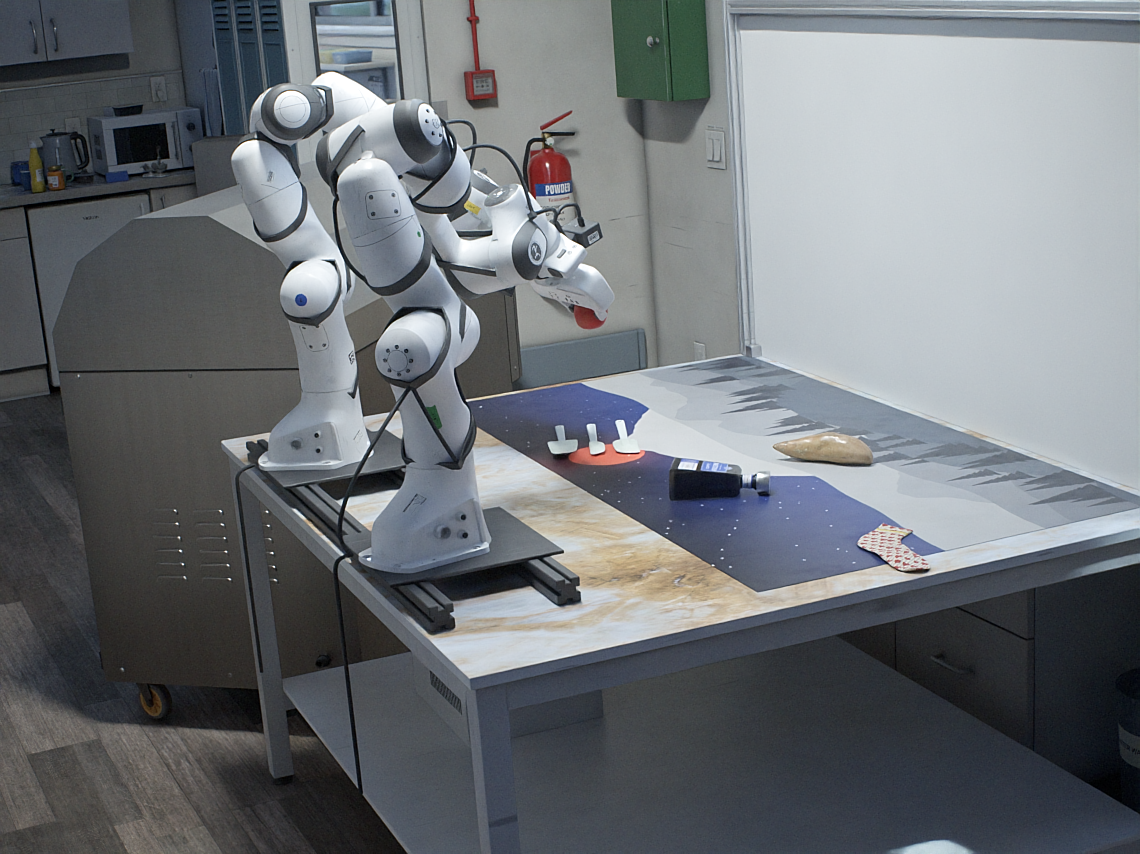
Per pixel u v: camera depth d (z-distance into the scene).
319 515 3.358
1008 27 3.324
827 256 4.077
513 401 4.195
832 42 3.895
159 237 4.201
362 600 3.164
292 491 3.562
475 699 2.651
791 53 4.062
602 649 2.696
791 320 4.282
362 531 3.196
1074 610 3.805
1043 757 3.865
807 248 4.153
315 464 3.586
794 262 4.220
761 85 4.213
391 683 4.156
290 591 4.377
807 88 4.026
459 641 2.767
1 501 6.784
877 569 2.930
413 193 3.136
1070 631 3.814
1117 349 3.203
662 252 6.306
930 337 3.751
